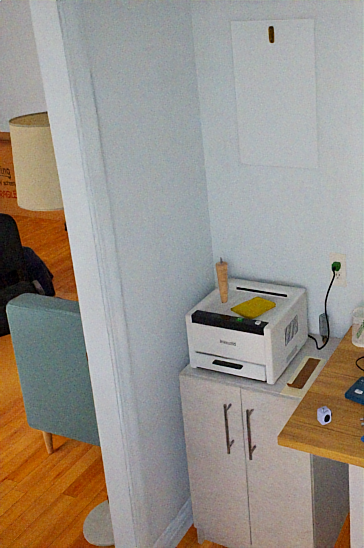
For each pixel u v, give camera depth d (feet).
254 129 7.927
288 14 7.317
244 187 8.236
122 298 7.050
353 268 7.924
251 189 8.201
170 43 7.483
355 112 7.323
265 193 8.132
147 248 7.388
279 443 6.045
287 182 7.953
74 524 8.964
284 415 7.184
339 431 6.053
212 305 7.916
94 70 6.370
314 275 8.189
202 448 7.874
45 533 8.858
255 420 7.385
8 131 22.125
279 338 7.346
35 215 21.529
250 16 7.515
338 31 7.135
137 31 6.925
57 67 6.083
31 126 6.833
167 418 8.088
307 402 6.499
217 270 7.806
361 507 7.181
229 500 7.942
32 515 9.179
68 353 9.215
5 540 8.803
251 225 8.363
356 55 7.128
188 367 7.799
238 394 7.376
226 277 7.857
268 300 7.846
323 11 7.140
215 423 7.661
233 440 7.606
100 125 6.506
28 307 9.341
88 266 6.691
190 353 7.688
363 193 7.573
